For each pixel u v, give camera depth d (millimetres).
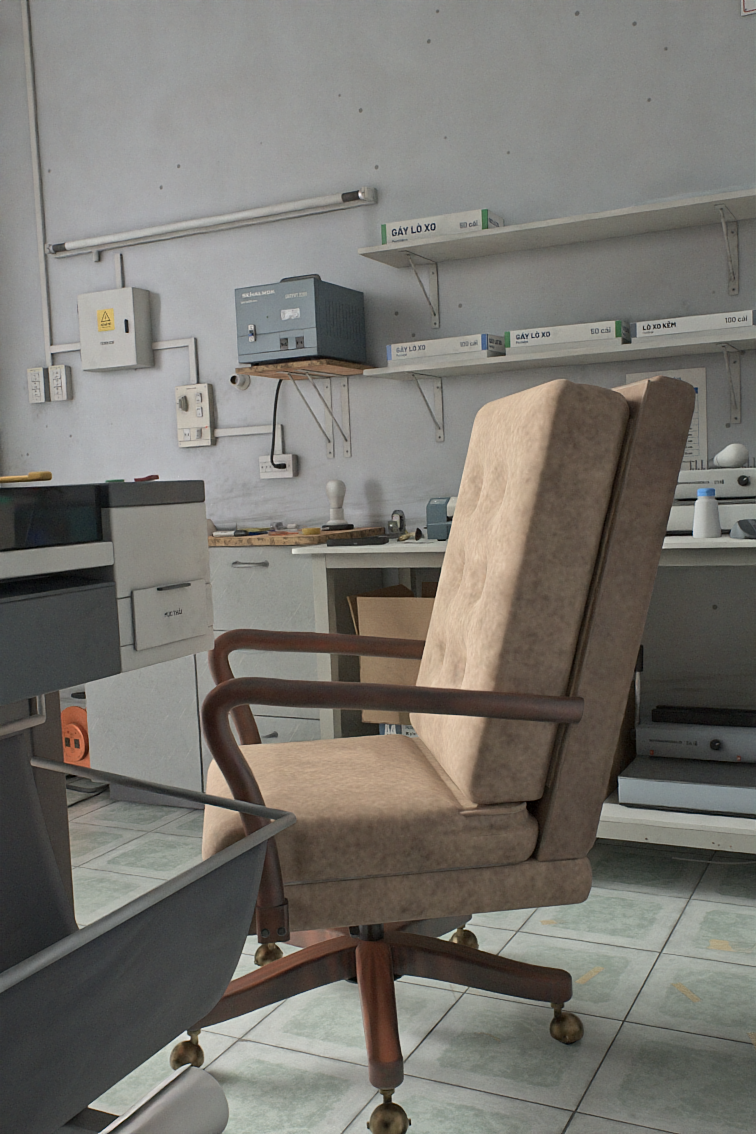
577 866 1697
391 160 3246
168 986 1178
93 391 3816
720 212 2696
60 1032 1012
